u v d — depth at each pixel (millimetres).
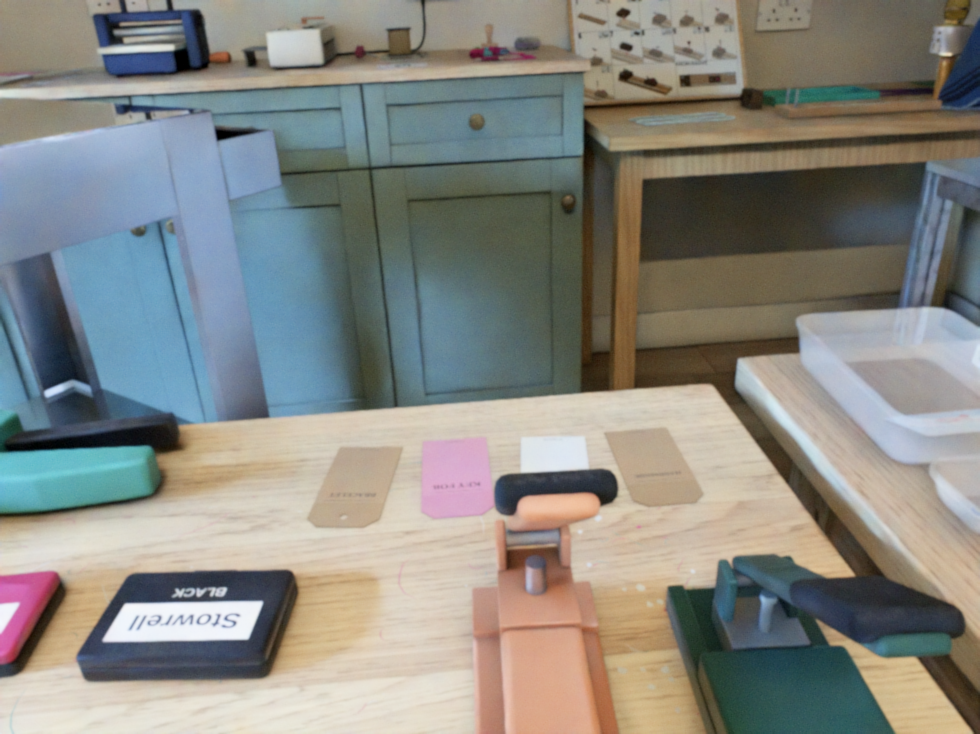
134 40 1948
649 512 467
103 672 363
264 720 344
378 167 1771
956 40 1674
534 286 1804
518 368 1892
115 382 1814
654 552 434
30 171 819
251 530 467
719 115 1725
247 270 1726
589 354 2343
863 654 363
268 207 1663
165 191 956
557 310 1826
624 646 374
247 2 1934
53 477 471
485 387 1907
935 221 1417
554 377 1903
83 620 405
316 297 1768
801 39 2090
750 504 470
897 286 2437
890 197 2307
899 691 344
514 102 1622
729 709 306
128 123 900
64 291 1350
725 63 1957
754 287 2395
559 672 298
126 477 480
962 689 463
